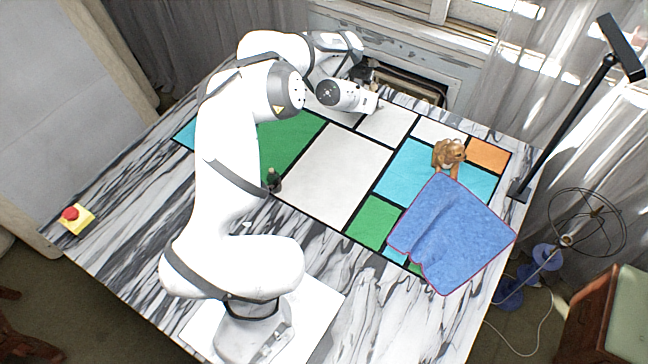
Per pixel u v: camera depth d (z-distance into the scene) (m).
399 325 0.974
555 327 1.750
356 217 1.144
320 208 1.163
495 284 1.025
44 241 1.856
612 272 1.459
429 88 1.730
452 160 1.131
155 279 1.053
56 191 1.838
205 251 0.654
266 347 0.888
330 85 1.020
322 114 1.371
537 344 1.710
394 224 1.129
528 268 1.572
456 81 1.676
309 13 1.847
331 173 1.232
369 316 0.988
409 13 1.589
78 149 1.858
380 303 1.005
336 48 0.946
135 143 1.320
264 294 0.669
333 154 1.273
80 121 1.827
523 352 1.696
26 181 1.720
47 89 1.675
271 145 1.300
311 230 1.125
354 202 1.172
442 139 1.298
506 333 1.742
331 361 0.931
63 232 1.138
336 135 1.317
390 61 1.787
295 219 1.146
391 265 1.061
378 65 1.786
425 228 1.087
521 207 1.150
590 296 1.570
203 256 0.653
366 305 1.003
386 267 1.058
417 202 1.162
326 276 1.048
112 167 1.266
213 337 0.899
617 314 1.336
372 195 1.184
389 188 1.197
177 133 1.339
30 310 1.843
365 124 1.341
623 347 1.271
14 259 1.991
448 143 1.135
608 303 1.392
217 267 0.652
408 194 1.183
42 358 1.721
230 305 0.771
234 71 0.737
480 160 1.247
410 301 1.006
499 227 1.112
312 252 1.087
